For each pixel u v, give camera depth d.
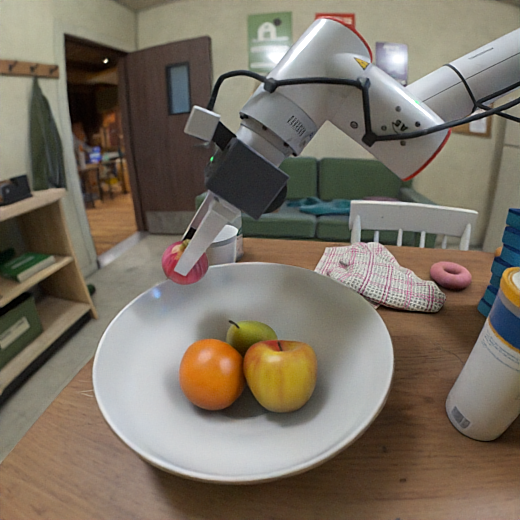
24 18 1.044
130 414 0.196
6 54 1.027
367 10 1.805
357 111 0.231
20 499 0.139
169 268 0.291
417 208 0.722
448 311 0.408
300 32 2.003
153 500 0.171
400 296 0.419
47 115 1.386
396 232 1.787
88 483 0.173
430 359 0.317
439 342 0.344
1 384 0.855
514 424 0.204
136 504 0.165
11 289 1.011
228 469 0.164
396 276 0.475
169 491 0.181
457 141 2.135
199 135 0.220
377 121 0.229
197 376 0.233
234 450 0.194
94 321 1.529
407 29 1.808
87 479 0.177
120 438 0.144
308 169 2.204
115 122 7.301
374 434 0.232
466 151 2.151
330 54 0.216
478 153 2.128
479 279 0.496
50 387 1.022
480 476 0.167
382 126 0.229
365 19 1.846
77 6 1.406
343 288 0.323
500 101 1.868
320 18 0.218
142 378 0.251
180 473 0.127
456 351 0.323
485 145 2.079
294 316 0.356
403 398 0.268
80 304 1.497
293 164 2.209
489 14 1.538
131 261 2.342
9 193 0.923
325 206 1.982
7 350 0.978
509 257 0.331
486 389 0.188
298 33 2.010
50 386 1.027
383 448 0.216
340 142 2.376
